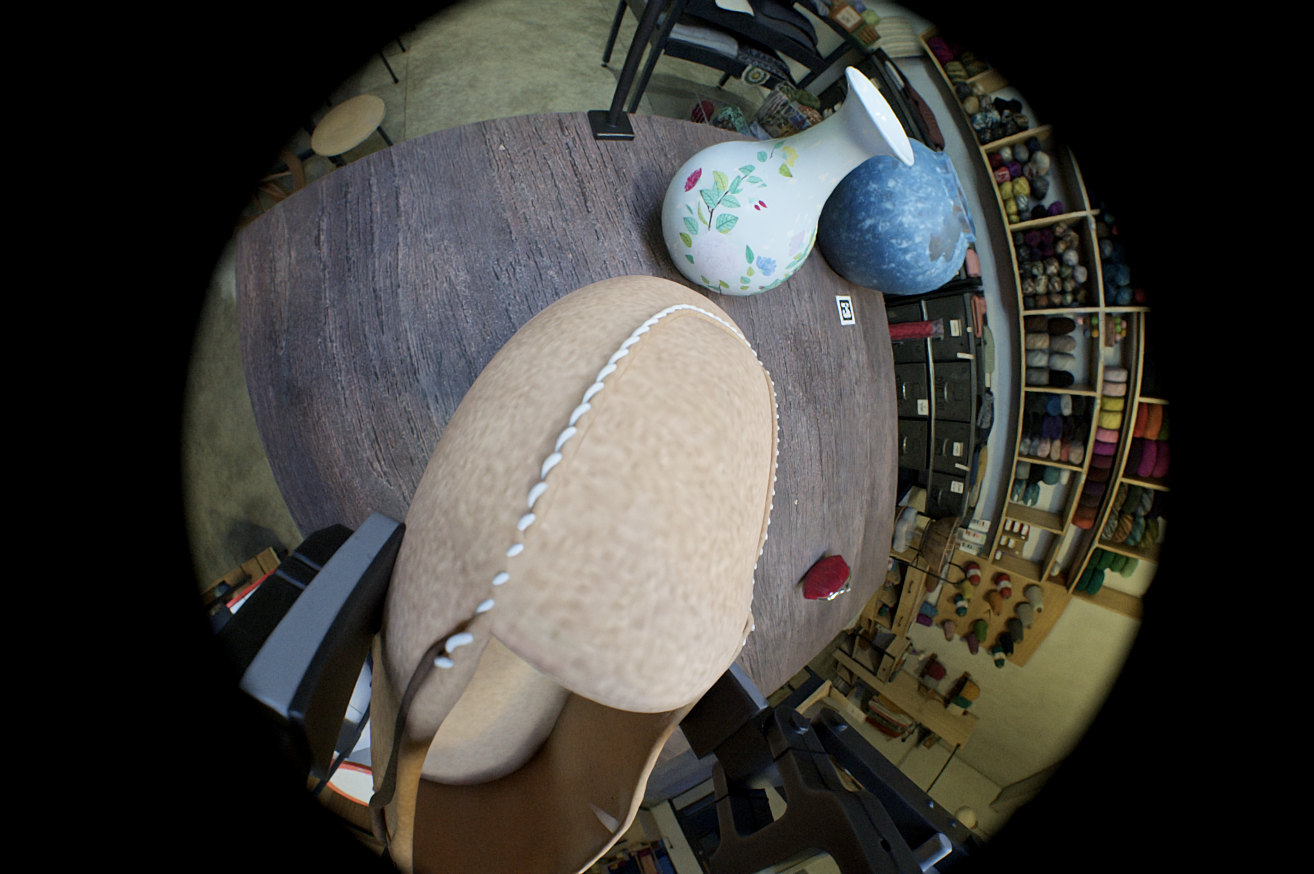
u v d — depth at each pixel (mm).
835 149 117
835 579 489
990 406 937
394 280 182
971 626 1363
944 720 1390
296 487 152
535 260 249
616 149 250
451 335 227
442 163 165
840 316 475
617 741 55
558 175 232
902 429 1406
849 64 603
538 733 67
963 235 216
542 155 216
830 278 450
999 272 741
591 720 65
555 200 240
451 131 153
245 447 394
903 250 270
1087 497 518
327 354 158
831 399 490
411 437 223
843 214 305
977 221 706
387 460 212
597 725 63
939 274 274
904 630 1754
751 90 1149
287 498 145
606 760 53
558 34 539
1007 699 926
